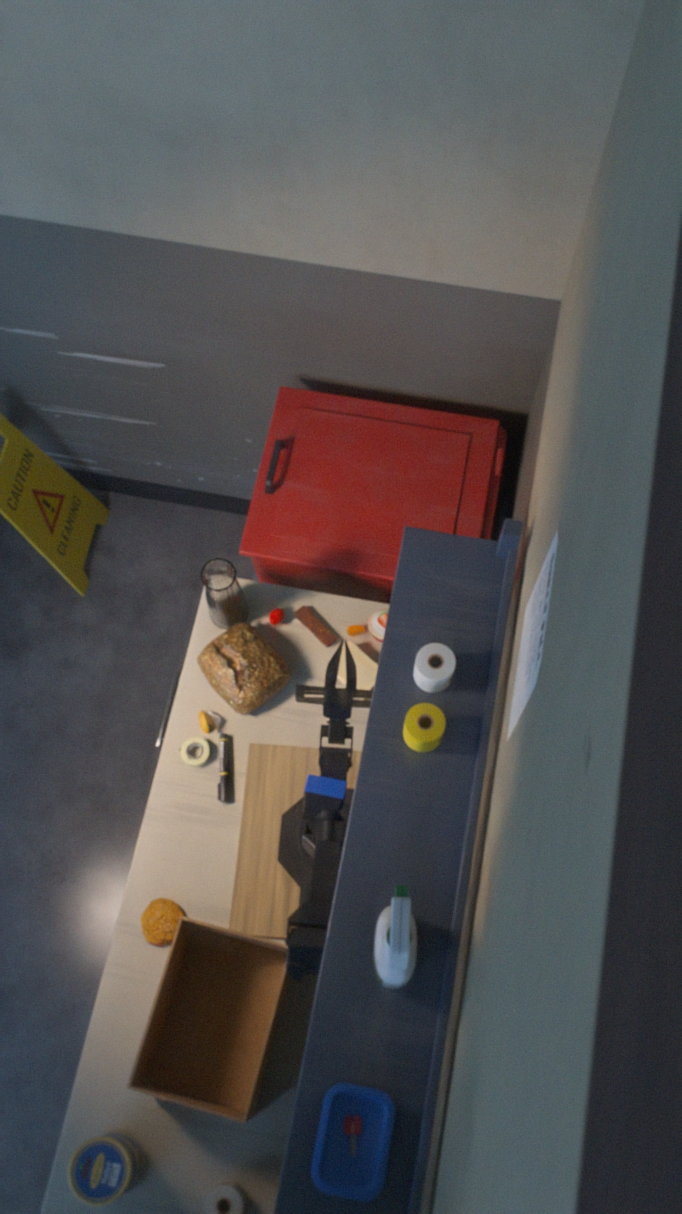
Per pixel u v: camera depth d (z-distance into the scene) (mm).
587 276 1673
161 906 2070
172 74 1824
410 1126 1574
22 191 2166
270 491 2416
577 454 1357
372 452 2449
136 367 2679
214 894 2093
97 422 2974
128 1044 2002
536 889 1045
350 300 2279
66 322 2559
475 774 1714
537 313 2205
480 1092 1207
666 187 1018
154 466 3150
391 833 1720
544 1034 863
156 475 3201
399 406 2496
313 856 1954
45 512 3025
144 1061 1910
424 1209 1633
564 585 1244
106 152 2022
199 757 2177
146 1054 1913
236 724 2211
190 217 2140
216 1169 1928
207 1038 1999
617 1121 463
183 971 2040
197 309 2411
